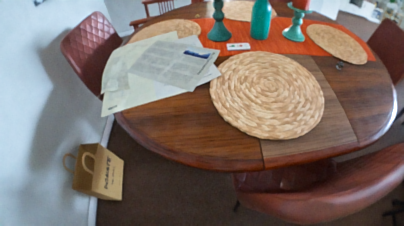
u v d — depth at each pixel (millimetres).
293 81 487
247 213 915
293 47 609
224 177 1061
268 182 585
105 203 944
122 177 1068
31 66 502
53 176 615
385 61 831
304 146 371
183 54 593
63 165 675
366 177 215
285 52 587
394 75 754
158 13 2135
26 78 476
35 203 429
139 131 418
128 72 563
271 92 464
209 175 1074
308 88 469
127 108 466
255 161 360
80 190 707
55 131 692
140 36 713
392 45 729
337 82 492
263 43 626
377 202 789
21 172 397
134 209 936
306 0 486
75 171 766
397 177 154
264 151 372
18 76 420
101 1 1074
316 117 408
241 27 711
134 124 432
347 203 152
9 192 288
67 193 691
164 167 1115
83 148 895
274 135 387
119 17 2062
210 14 820
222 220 898
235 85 485
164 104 467
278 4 926
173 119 436
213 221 897
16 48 378
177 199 984
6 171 305
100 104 1193
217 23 603
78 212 732
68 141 796
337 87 479
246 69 524
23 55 434
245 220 890
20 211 314
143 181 1054
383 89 470
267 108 433
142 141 403
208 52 591
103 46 840
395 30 661
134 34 753
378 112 409
